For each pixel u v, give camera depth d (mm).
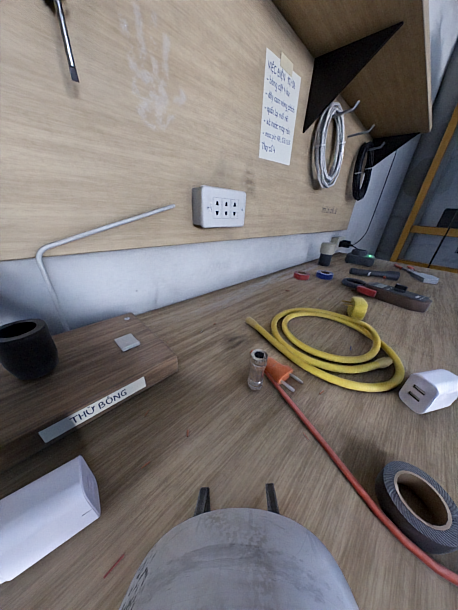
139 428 192
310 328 378
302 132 526
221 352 300
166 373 244
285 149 501
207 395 230
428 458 183
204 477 160
